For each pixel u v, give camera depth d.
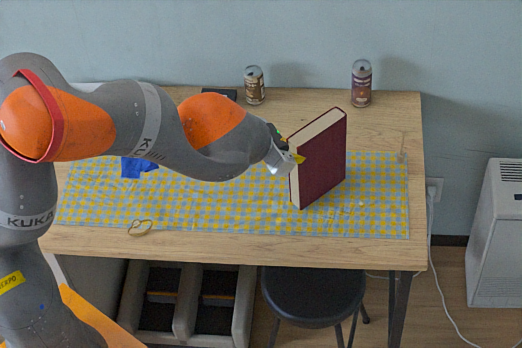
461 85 2.043
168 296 2.459
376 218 1.817
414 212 1.822
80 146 1.218
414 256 1.746
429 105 2.114
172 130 1.366
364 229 1.800
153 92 1.355
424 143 2.234
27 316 1.403
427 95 2.086
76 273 2.057
